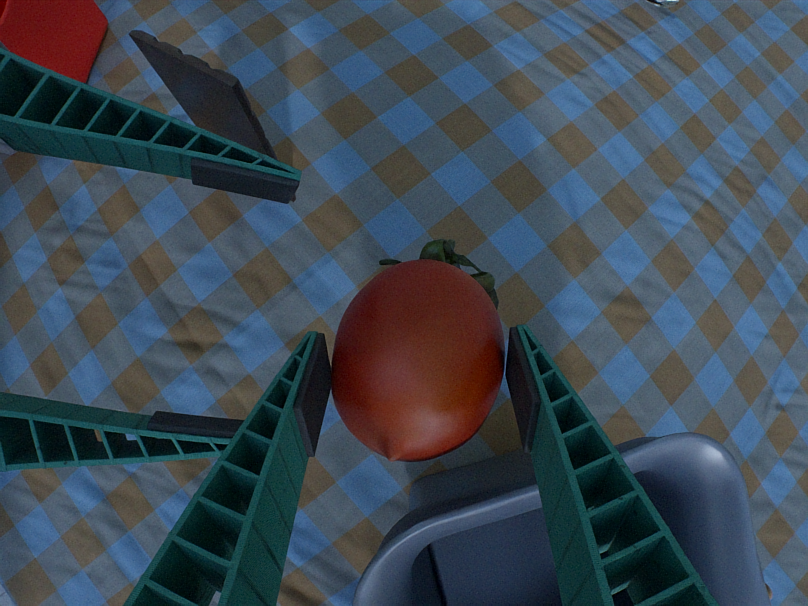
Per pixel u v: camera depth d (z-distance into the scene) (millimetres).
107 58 276
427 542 113
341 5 288
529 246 265
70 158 108
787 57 305
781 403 257
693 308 264
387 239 262
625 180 275
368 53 281
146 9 284
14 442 87
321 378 120
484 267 262
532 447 104
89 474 233
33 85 95
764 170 285
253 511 72
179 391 244
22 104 95
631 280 265
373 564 104
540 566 233
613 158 277
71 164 262
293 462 97
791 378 260
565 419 99
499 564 233
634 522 70
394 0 290
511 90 281
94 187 260
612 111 283
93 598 220
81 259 252
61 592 219
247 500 87
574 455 90
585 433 87
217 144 113
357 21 285
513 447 247
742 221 276
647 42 296
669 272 267
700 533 120
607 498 81
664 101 288
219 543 80
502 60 285
